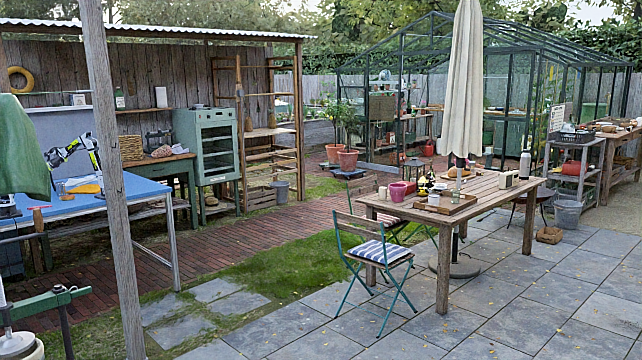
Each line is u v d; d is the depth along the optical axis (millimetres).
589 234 4875
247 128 5934
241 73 5990
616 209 5703
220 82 5795
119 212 2415
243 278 3979
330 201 6283
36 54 4363
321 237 4930
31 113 3695
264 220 5533
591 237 4794
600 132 6036
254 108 6224
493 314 3335
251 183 7342
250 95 5607
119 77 4928
